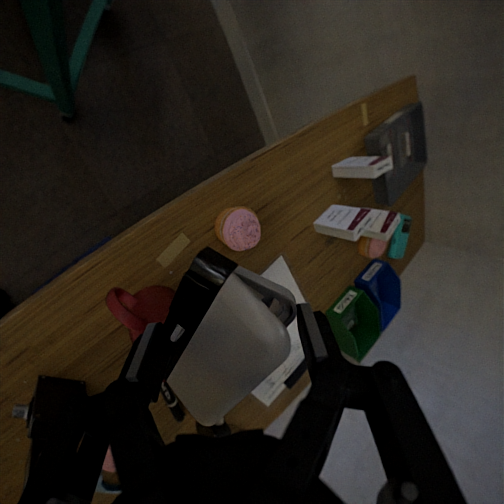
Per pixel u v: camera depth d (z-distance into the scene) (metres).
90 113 0.773
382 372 0.084
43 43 0.291
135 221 0.969
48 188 0.762
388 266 0.617
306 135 0.404
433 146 0.646
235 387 0.123
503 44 0.379
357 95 0.731
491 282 0.619
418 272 0.767
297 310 0.129
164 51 0.844
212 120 1.035
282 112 1.022
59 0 0.233
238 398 0.126
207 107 1.006
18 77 0.495
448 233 0.763
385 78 0.632
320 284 0.532
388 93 0.511
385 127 0.481
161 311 0.257
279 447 0.065
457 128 0.565
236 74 1.033
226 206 0.354
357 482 0.415
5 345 0.232
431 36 0.478
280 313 0.138
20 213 0.729
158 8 0.778
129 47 0.774
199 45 0.907
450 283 0.682
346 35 0.629
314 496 0.057
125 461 0.066
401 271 0.786
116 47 0.750
